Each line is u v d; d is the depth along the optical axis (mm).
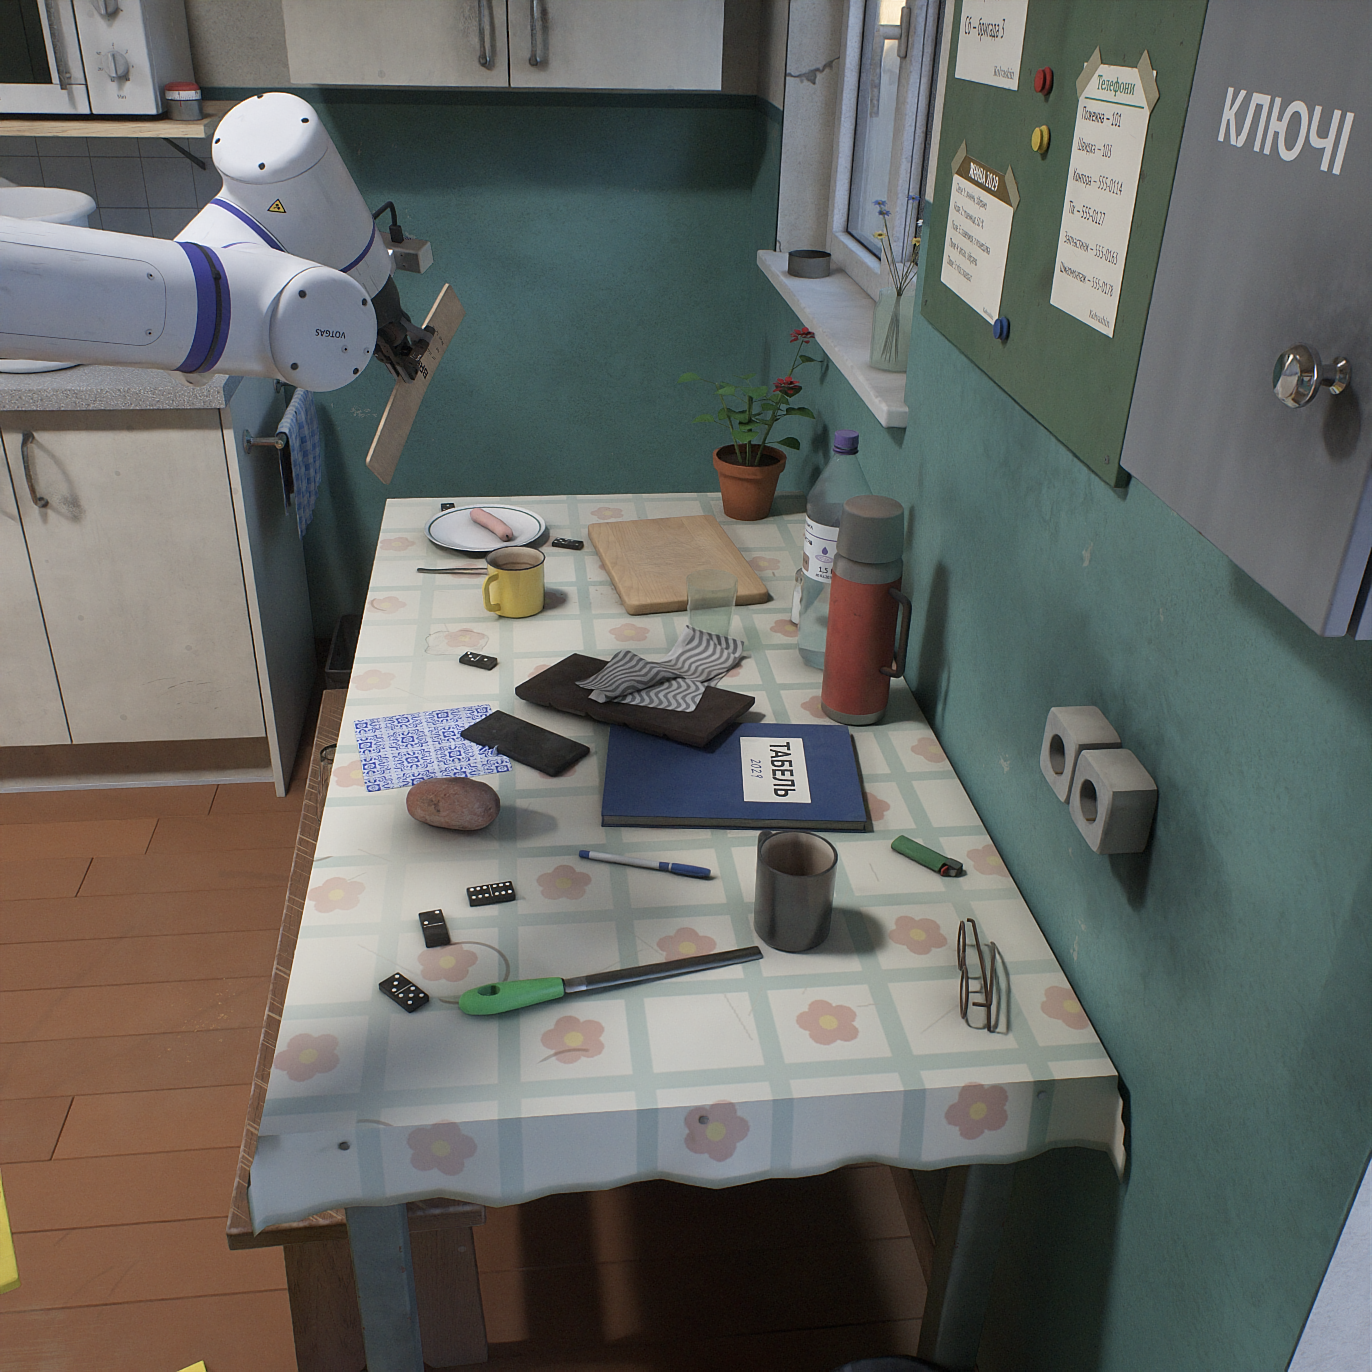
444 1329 1701
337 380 1101
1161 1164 1152
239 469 2516
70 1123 2076
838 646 1677
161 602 2623
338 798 1550
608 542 2174
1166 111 1047
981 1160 1213
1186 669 1076
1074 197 1221
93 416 2433
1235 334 812
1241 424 809
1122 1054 1221
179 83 2405
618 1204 1968
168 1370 1726
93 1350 1747
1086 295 1202
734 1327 1799
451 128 2806
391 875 1426
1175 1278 1135
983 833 1520
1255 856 983
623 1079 1179
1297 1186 945
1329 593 727
